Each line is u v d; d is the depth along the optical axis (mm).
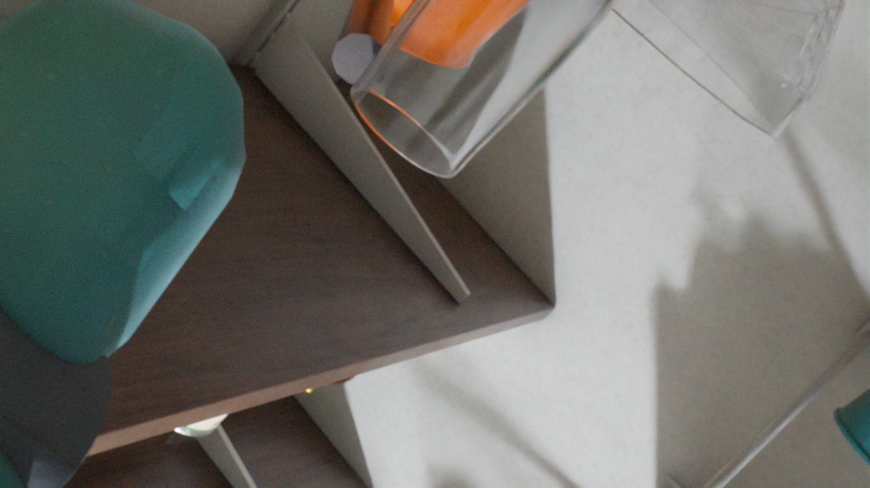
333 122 1089
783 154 1112
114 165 75
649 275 1172
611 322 1191
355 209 1041
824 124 1095
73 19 78
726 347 1141
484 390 1254
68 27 77
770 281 1121
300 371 767
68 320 74
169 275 82
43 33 77
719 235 1141
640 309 1177
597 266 1195
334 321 852
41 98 75
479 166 1248
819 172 1098
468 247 1168
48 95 75
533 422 1231
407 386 1294
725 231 1138
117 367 638
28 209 72
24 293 72
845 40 1084
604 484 1200
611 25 1180
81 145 75
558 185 1210
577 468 1212
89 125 75
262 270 836
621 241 1183
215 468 1156
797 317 1111
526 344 1232
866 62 1077
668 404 1168
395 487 1305
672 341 1164
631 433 1186
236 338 744
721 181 1138
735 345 1138
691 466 1160
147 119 77
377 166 1070
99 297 75
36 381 73
